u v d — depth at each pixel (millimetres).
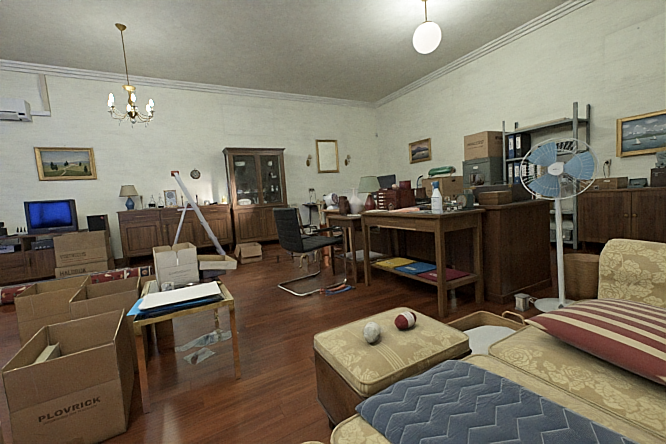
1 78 4335
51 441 1105
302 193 6650
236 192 5932
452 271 2374
